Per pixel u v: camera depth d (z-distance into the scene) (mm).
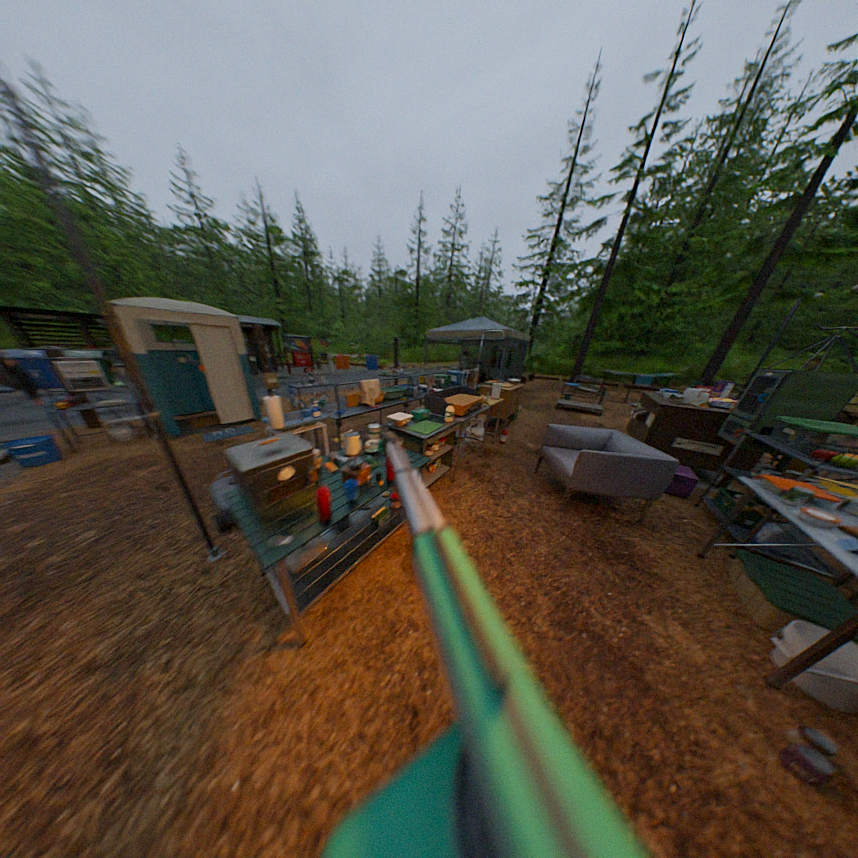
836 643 811
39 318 6685
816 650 845
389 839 247
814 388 1593
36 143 695
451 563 397
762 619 1152
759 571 1260
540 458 2487
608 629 1128
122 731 782
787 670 907
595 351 12654
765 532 1513
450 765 293
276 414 1594
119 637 1027
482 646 305
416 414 2029
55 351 2938
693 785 724
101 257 12006
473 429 3140
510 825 193
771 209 6642
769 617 1129
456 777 284
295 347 10448
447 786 278
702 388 2817
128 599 1177
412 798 270
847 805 700
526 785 209
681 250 9692
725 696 918
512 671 284
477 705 255
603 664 999
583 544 1628
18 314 6430
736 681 962
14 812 643
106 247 12893
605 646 1061
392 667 964
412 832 251
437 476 2100
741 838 646
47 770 707
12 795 667
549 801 201
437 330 7736
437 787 278
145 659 960
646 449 1814
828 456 1293
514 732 237
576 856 179
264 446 1034
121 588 1227
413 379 2832
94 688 875
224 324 3186
